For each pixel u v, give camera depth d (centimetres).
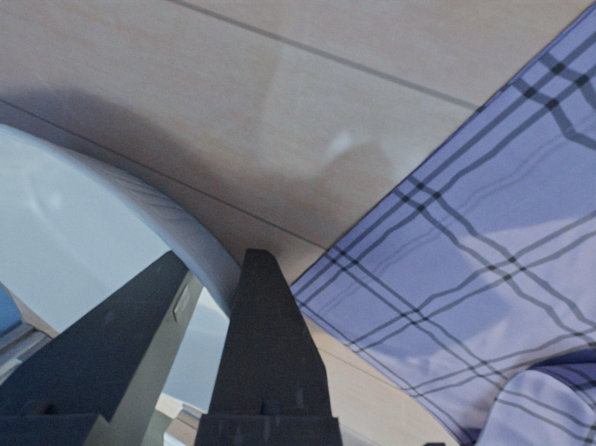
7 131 9.1
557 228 8.5
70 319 18.2
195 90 10.6
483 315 11.0
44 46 12.1
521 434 12.2
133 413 6.8
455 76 7.7
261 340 8.0
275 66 9.2
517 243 9.1
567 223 8.4
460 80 7.7
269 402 6.0
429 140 8.7
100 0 10.1
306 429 5.6
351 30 8.0
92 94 12.5
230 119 10.7
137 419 7.1
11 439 5.0
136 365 7.0
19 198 16.7
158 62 10.6
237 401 6.4
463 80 7.7
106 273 19.2
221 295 10.0
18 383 6.4
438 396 14.3
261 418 5.7
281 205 11.9
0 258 16.6
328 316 14.2
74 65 12.0
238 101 10.2
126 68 11.2
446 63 7.6
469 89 7.7
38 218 17.6
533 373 11.0
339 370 16.5
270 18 8.5
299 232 12.3
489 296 10.5
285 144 10.5
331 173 10.4
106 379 6.6
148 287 9.5
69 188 15.6
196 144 11.9
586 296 9.2
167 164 13.0
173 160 12.8
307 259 13.0
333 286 13.0
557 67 6.8
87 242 18.0
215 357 17.4
